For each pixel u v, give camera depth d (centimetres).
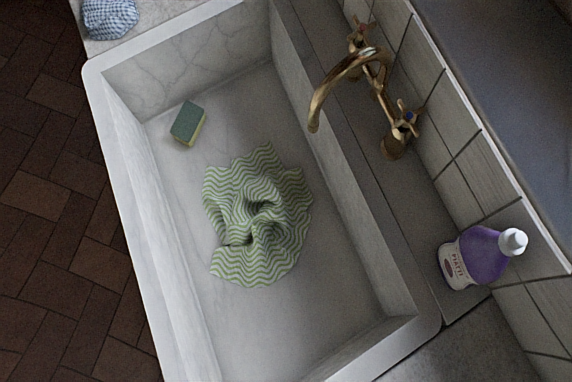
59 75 182.4
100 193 165.5
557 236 48.4
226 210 89.4
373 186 71.2
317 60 79.2
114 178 71.6
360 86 77.4
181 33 81.6
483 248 51.6
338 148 75.0
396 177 71.7
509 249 46.6
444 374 61.9
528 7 58.3
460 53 56.0
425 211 69.8
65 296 152.9
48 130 174.1
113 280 154.7
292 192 91.9
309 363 81.8
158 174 94.2
